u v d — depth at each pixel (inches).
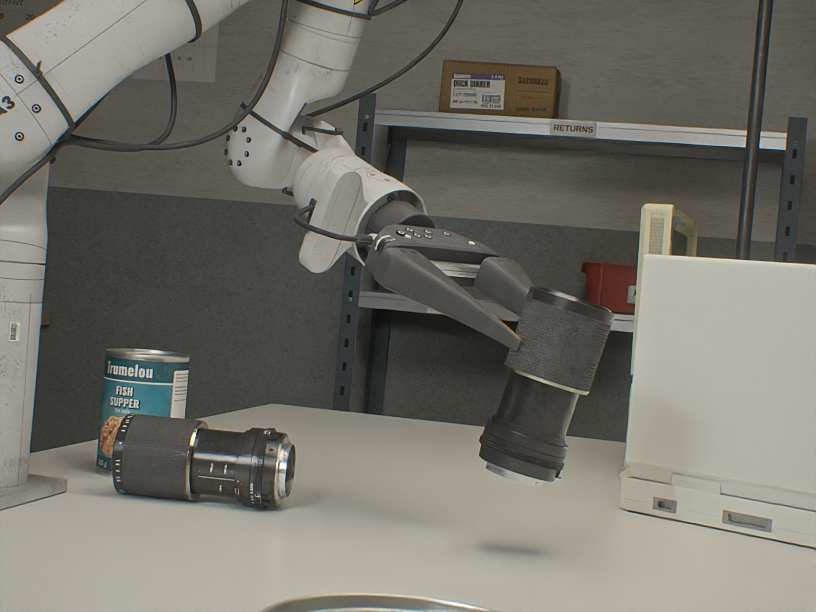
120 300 135.67
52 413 137.27
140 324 135.19
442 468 59.90
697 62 123.25
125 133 135.62
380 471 57.32
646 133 112.59
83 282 136.57
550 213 126.16
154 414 49.77
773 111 121.76
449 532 44.78
